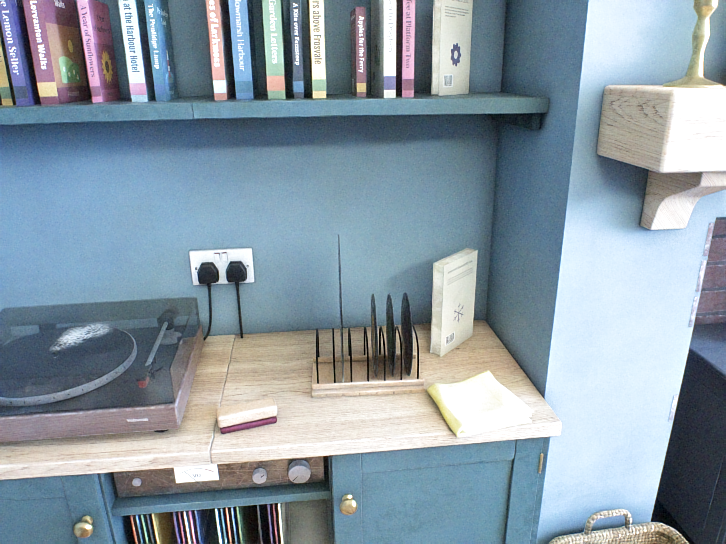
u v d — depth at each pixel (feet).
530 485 3.639
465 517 3.694
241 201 4.260
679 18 2.965
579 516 4.099
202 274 4.297
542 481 3.729
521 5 3.739
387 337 4.047
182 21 3.794
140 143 4.029
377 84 3.666
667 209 3.175
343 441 3.278
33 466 3.086
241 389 3.813
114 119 3.134
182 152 4.087
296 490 3.588
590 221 3.305
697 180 2.826
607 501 4.083
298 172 4.238
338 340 4.495
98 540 3.380
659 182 3.136
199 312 4.521
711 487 4.304
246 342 4.472
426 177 4.370
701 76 2.746
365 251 4.516
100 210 4.154
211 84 3.954
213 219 4.281
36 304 4.335
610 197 3.268
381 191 4.365
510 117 3.875
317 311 4.642
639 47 2.993
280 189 4.265
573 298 3.467
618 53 2.991
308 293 4.579
